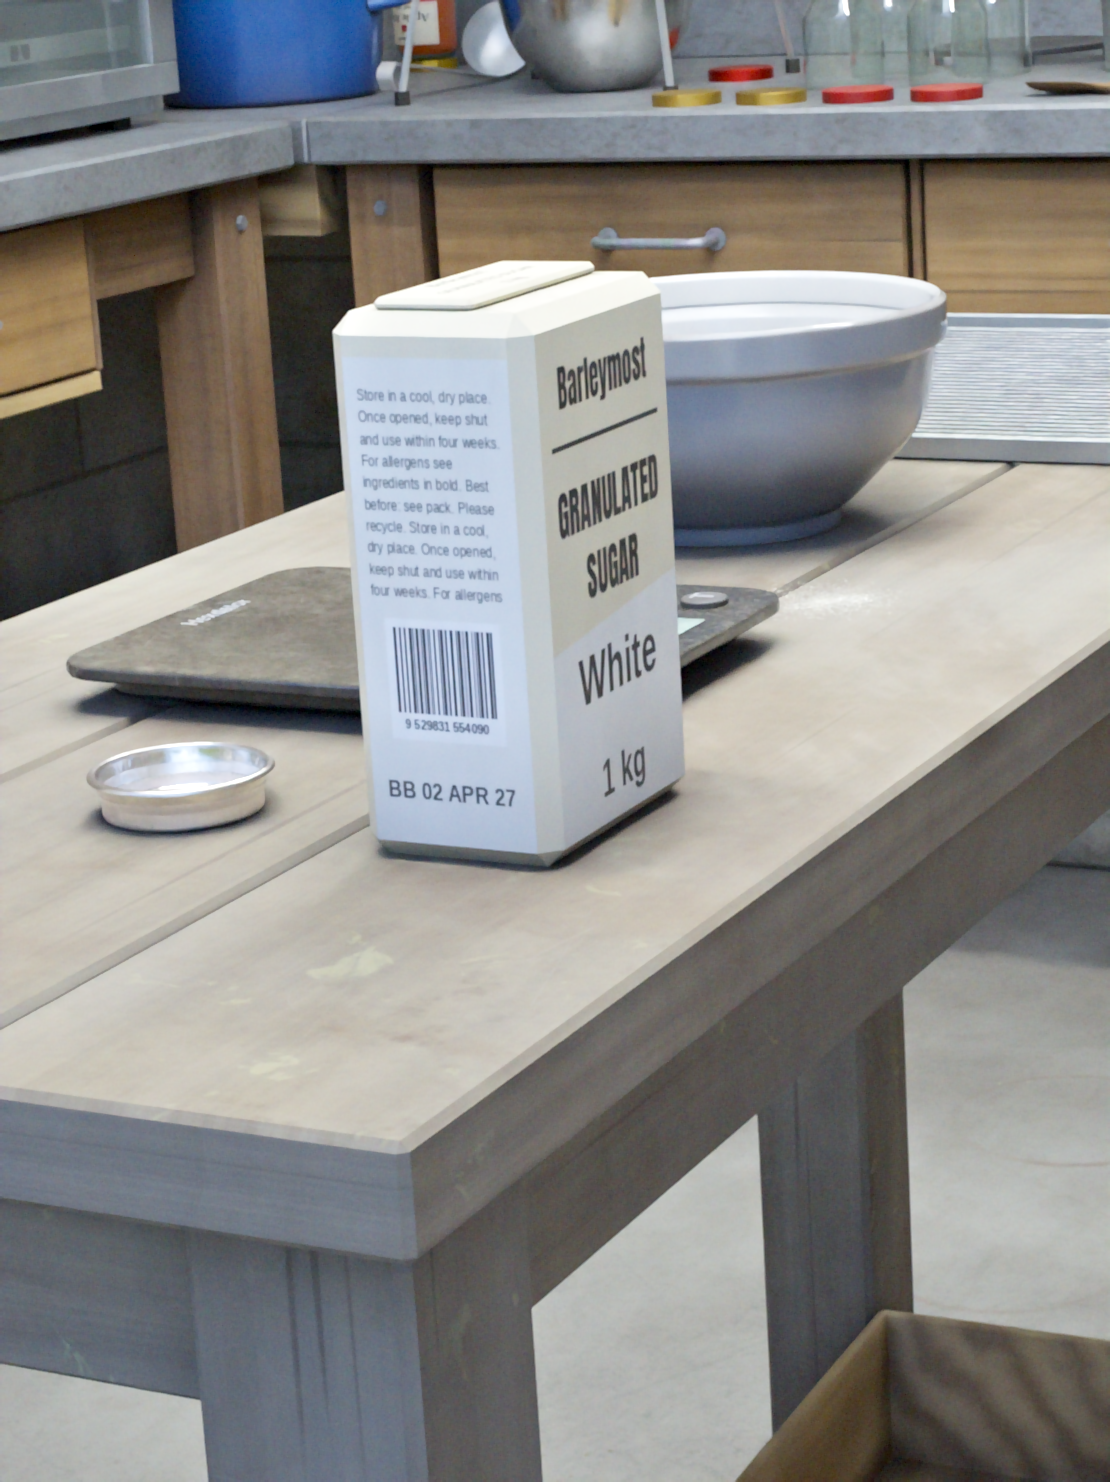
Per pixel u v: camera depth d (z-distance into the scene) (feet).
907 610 4.281
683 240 10.245
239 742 3.849
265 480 10.874
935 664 4.005
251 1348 2.987
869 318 4.543
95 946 3.163
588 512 3.297
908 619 4.233
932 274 10.055
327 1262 2.924
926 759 3.610
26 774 3.770
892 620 4.233
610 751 3.376
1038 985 11.322
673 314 5.066
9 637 4.438
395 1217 2.657
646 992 3.008
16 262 9.661
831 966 3.894
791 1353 6.721
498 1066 2.792
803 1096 6.558
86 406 13.215
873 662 4.032
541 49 10.936
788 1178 6.621
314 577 4.396
